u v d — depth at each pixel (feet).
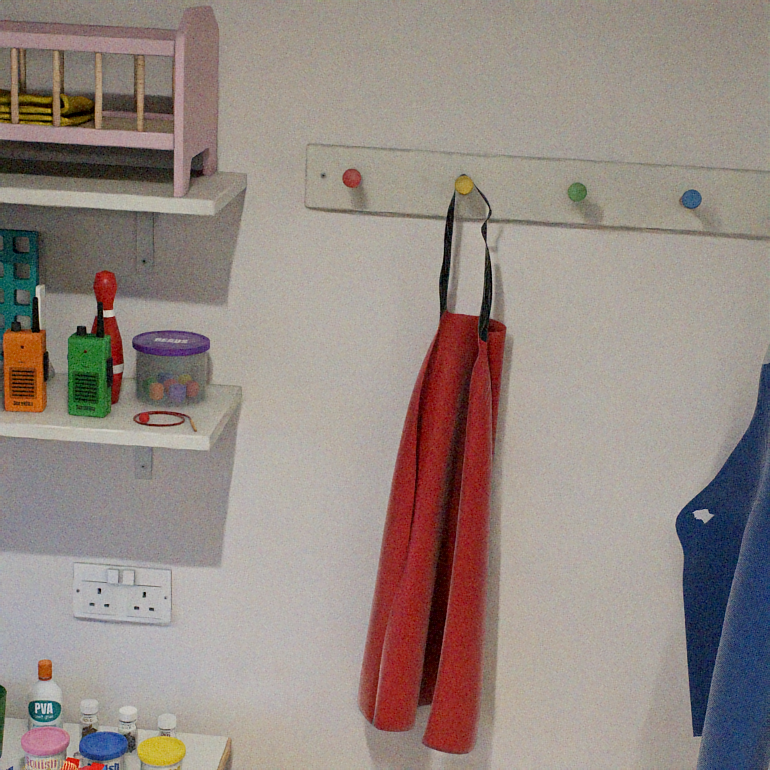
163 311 6.982
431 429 6.788
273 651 7.408
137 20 6.631
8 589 7.432
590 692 7.332
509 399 6.964
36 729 7.037
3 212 6.915
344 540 7.220
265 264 6.883
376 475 7.117
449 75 6.588
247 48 6.626
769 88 6.495
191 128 6.126
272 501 7.195
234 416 7.094
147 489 7.229
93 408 6.455
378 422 7.045
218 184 6.409
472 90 6.598
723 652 6.763
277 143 6.729
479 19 6.514
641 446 6.975
